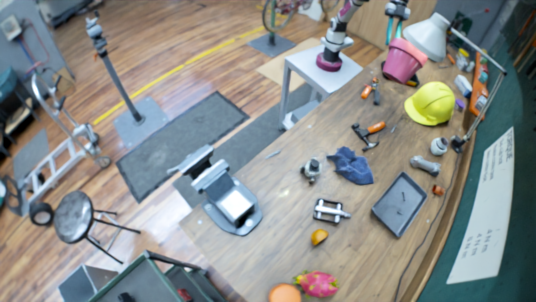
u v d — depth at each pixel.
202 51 2.620
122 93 1.614
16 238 1.122
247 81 2.329
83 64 2.509
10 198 1.307
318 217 0.671
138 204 1.528
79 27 3.325
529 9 0.603
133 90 2.196
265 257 0.611
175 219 1.502
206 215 0.666
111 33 3.003
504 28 1.020
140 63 2.475
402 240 0.651
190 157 0.630
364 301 0.546
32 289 0.937
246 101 2.165
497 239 0.337
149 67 2.426
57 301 0.968
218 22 3.088
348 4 0.916
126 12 3.507
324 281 0.508
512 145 0.473
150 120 1.969
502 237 0.324
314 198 0.722
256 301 0.540
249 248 0.623
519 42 0.675
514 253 0.258
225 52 2.618
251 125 2.002
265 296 0.549
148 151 1.784
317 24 3.216
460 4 1.739
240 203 0.605
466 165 0.756
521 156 0.400
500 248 0.309
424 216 0.699
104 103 2.076
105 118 1.961
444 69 1.279
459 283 0.365
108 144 1.795
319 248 0.634
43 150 1.672
